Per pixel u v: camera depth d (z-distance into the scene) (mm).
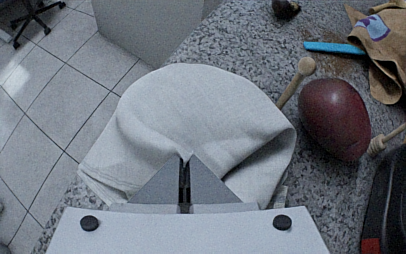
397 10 329
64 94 1229
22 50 1346
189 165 135
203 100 178
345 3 370
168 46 1090
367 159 234
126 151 174
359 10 371
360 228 200
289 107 250
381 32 305
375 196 198
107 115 1202
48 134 1128
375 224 176
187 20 873
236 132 168
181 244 61
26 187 997
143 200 99
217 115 173
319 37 304
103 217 69
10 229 886
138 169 167
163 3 869
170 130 174
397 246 155
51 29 1433
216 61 265
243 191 170
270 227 67
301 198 212
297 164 225
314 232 63
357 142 179
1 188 964
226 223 69
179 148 141
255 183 173
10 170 1015
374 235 170
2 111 1146
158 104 182
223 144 169
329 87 186
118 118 175
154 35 1086
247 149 169
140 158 162
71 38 1399
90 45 1380
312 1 346
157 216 71
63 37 1401
